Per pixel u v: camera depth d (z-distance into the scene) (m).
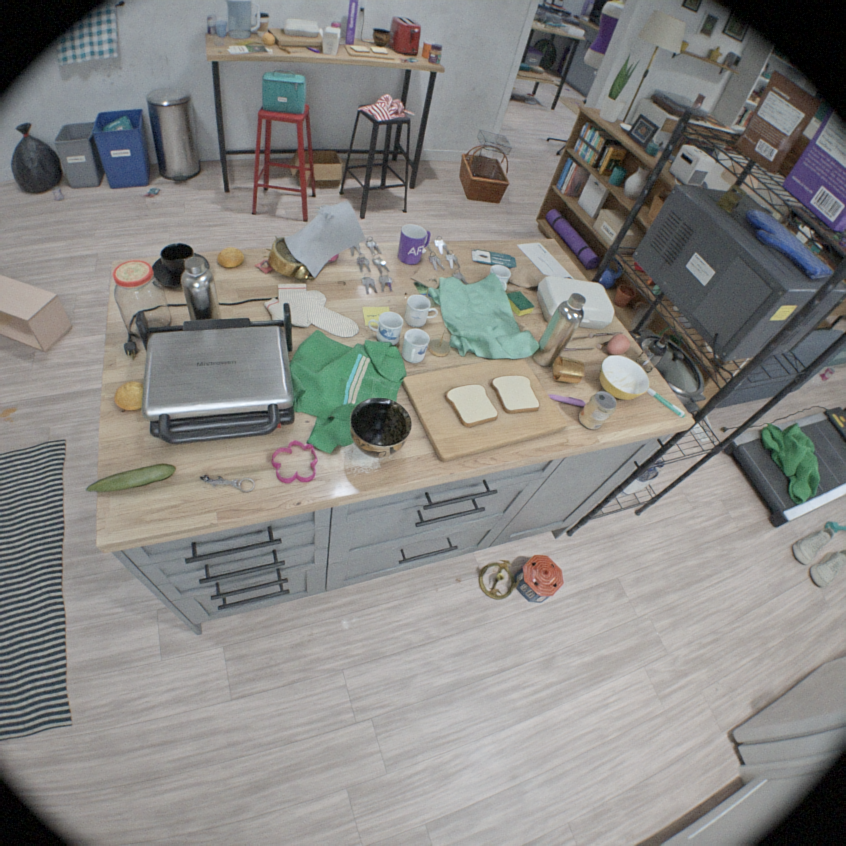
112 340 1.084
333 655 1.603
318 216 1.268
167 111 2.725
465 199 3.617
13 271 2.372
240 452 0.975
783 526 2.297
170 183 3.091
